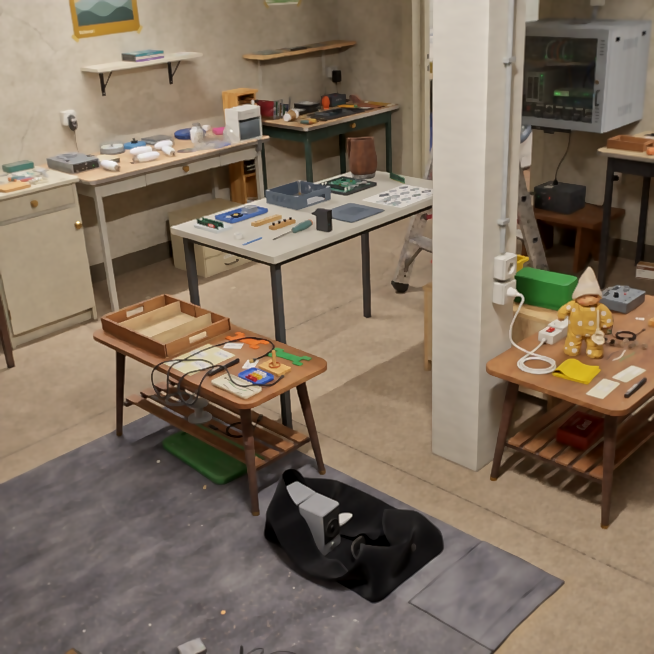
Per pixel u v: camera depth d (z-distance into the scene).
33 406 3.736
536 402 3.557
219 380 2.874
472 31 2.546
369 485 3.076
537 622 2.430
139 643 2.422
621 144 4.304
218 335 3.206
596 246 4.955
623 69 4.411
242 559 2.731
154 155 4.590
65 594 2.621
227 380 2.872
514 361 2.906
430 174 4.566
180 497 3.055
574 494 2.969
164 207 5.311
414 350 4.058
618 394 2.668
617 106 4.464
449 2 2.568
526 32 4.520
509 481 3.057
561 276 3.441
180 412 3.287
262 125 5.568
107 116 4.876
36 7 4.430
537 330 3.369
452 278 2.901
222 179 5.582
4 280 4.136
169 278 5.100
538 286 3.429
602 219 4.490
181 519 2.937
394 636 2.399
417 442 3.321
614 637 2.365
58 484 3.166
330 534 2.709
